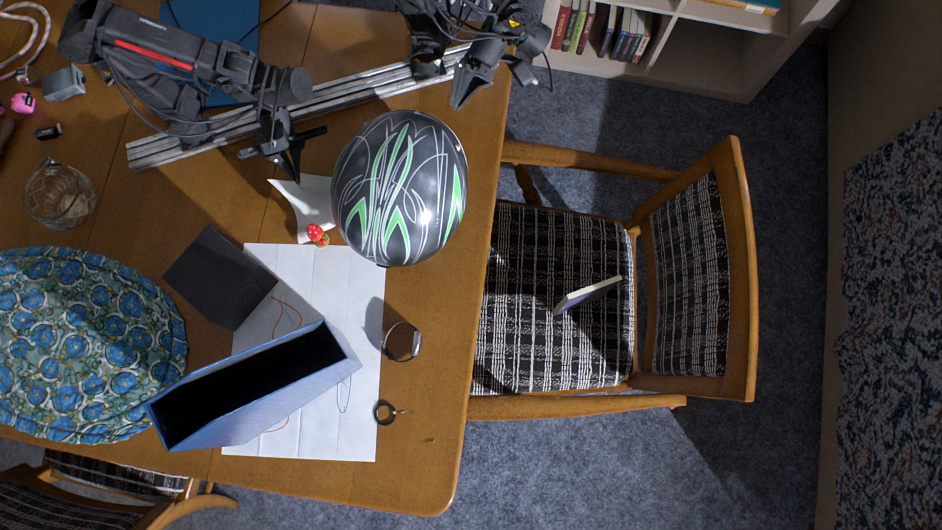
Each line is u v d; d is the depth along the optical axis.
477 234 1.264
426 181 1.027
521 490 1.835
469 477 1.842
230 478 1.130
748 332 1.106
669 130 2.154
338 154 1.305
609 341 1.494
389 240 1.048
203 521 1.791
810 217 2.079
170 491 1.396
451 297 1.229
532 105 2.169
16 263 1.224
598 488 1.839
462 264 1.247
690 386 1.225
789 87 2.211
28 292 1.209
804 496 1.838
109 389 1.163
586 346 1.489
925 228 1.432
